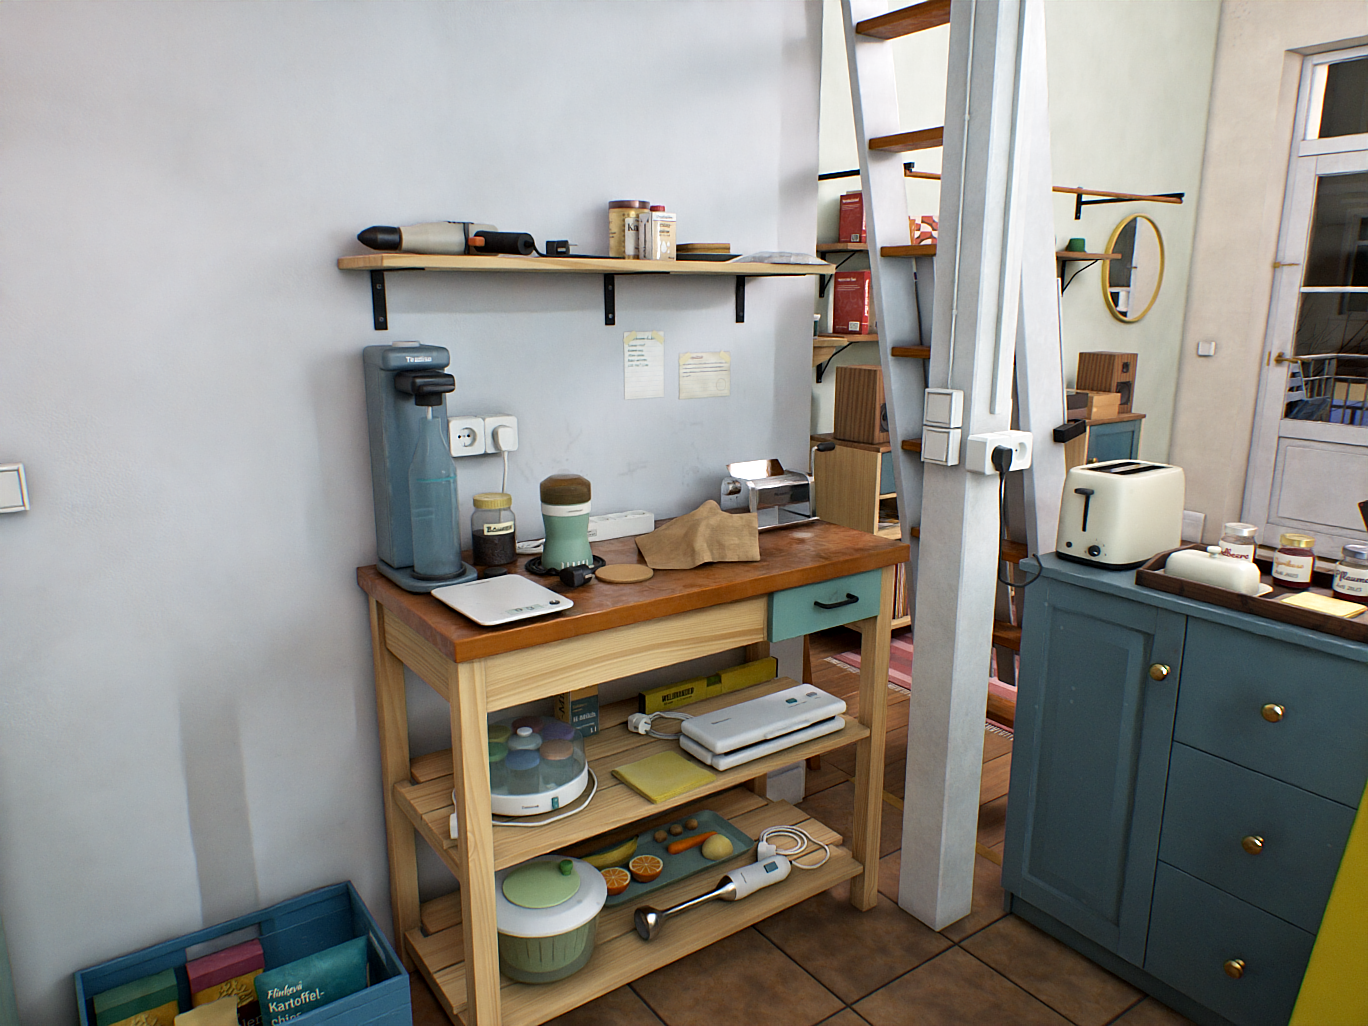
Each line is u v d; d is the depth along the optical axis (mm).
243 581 1756
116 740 1683
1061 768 2039
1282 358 5190
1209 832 1790
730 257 1998
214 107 1591
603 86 1984
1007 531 4219
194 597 1713
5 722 1582
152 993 1686
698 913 2038
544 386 2033
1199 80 5105
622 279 2093
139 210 1557
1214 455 5423
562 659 1639
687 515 2022
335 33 1675
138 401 1607
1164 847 1868
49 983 1694
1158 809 1868
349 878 1985
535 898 1829
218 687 1765
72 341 1538
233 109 1607
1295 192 5089
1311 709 1617
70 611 1606
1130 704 1892
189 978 1736
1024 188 1860
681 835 2324
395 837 1955
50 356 1525
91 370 1560
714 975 2027
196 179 1595
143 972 1755
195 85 1570
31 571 1564
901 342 2552
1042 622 2029
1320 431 5137
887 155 2399
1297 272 5130
